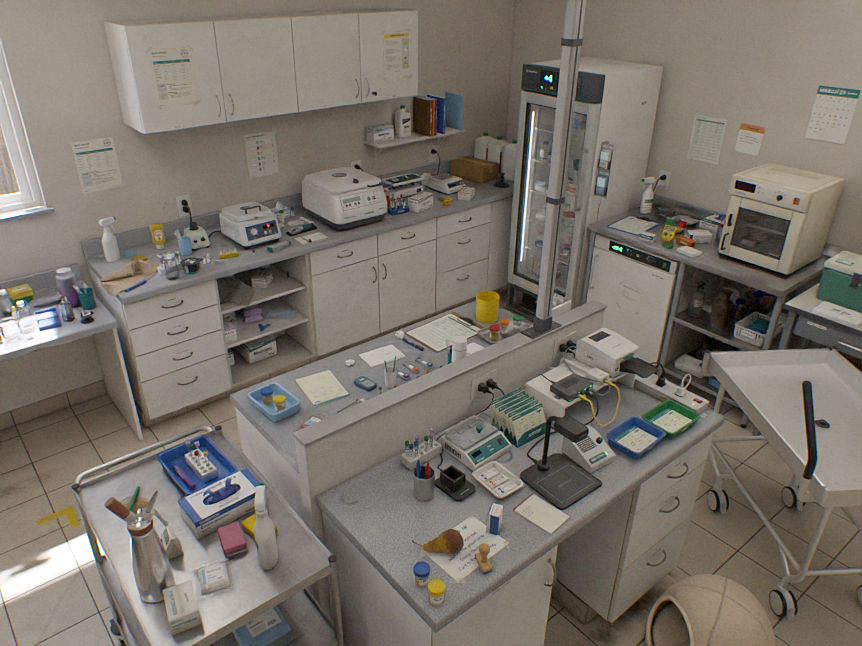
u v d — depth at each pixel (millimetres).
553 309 2768
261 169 4277
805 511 3320
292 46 3761
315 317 4230
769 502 3374
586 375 2517
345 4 4216
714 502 3278
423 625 1829
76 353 3944
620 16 4435
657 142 4499
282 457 2365
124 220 3859
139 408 3869
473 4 4841
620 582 2518
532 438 2380
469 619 1870
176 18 3587
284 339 4527
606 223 4316
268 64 3713
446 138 5158
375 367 2798
